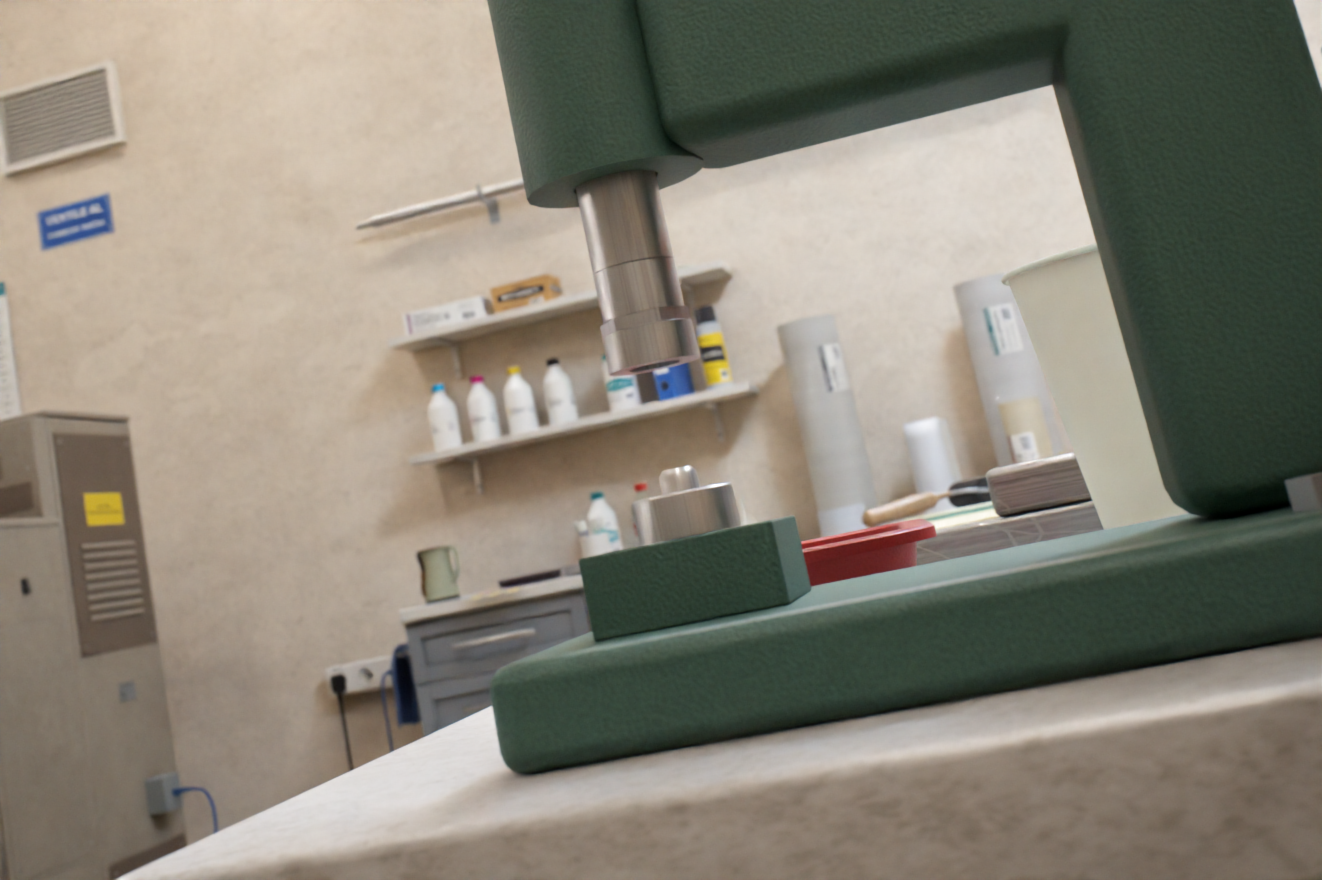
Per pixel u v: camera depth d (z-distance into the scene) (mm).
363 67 4706
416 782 365
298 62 4763
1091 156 357
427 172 4600
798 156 4333
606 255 390
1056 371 618
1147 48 353
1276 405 335
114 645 3640
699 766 300
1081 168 374
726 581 358
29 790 3217
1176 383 341
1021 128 4194
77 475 3667
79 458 3692
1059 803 262
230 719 4480
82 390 4766
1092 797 261
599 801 283
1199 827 256
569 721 334
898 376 4170
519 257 4487
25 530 3426
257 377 4630
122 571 3742
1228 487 335
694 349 387
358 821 319
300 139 4720
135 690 3682
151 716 3721
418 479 4456
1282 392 335
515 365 4438
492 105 4583
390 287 4571
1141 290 347
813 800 272
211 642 4532
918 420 3754
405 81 4665
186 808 4469
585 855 280
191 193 4782
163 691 3798
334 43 4743
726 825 274
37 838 3204
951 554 736
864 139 4295
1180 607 308
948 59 365
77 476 3666
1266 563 305
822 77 371
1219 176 345
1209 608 306
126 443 3906
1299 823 252
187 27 4878
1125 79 354
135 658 3717
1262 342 337
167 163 4819
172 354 4711
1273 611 303
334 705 4410
